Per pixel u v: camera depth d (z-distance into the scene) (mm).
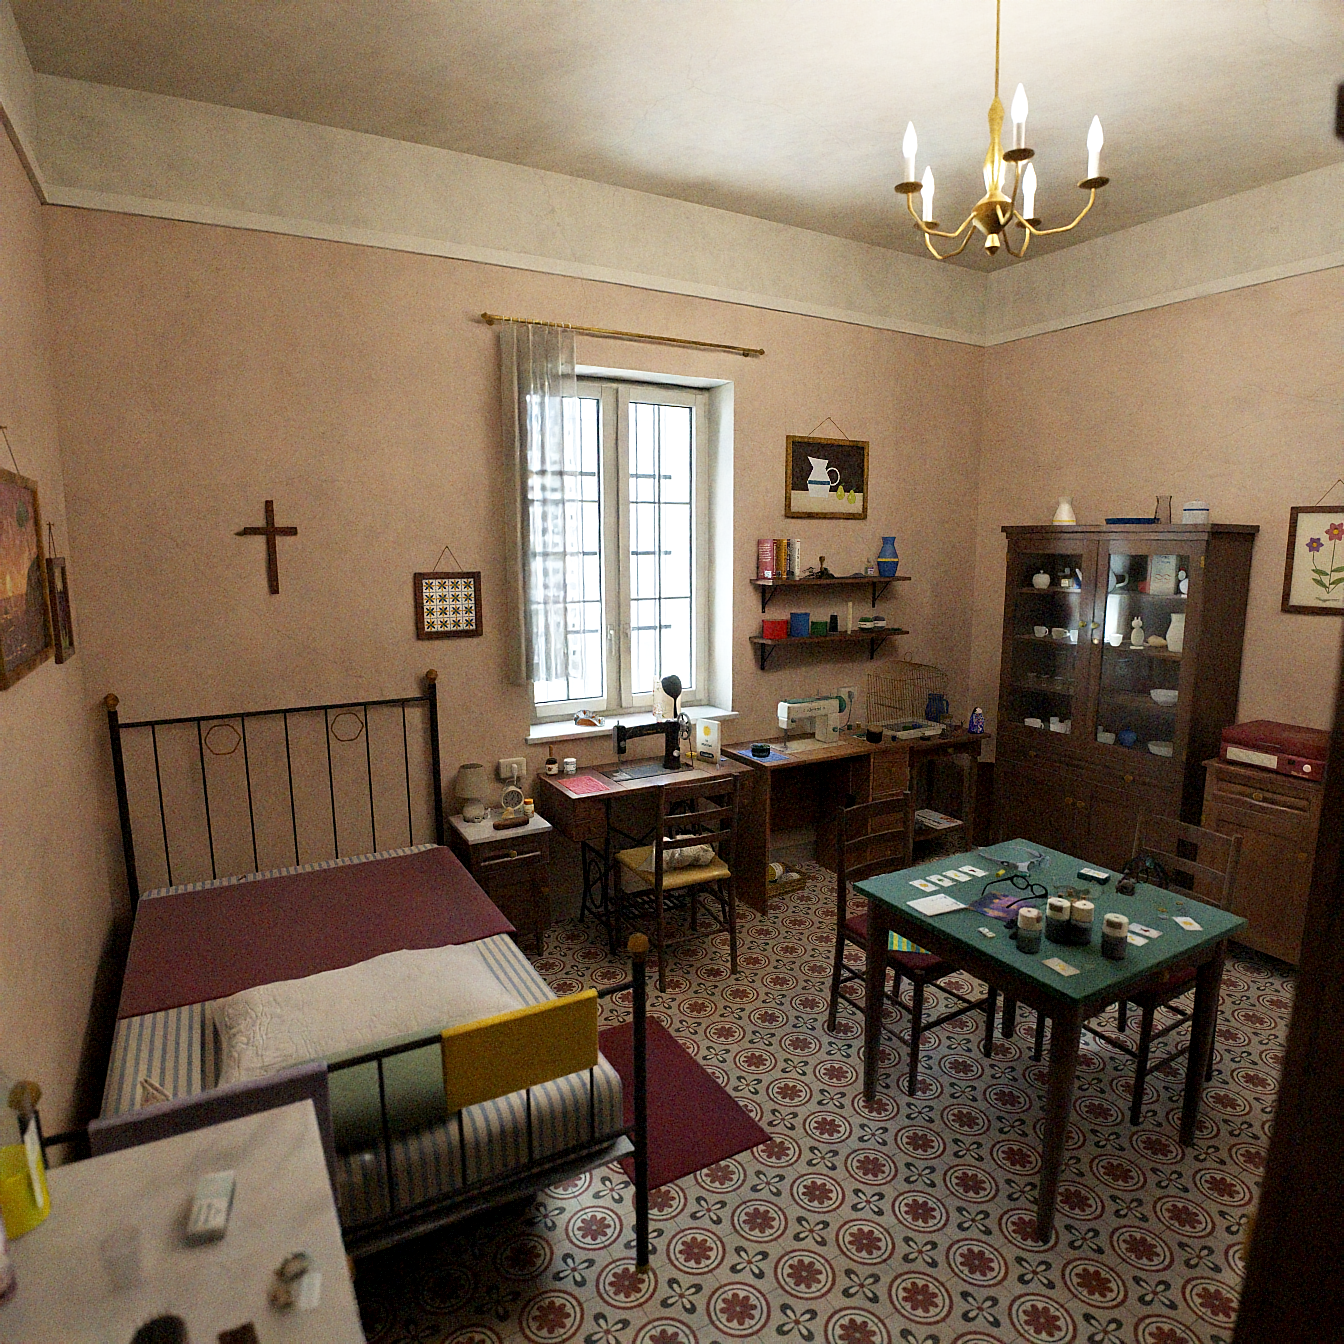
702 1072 2838
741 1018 3176
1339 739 629
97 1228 1045
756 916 4056
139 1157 1178
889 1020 3153
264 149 2970
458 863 3295
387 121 3041
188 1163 1170
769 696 4465
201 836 3192
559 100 2916
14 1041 1624
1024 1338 1836
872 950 2603
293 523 3206
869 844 3055
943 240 4309
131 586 2964
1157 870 2636
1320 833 645
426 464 3424
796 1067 2871
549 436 3574
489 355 3488
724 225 3946
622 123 3089
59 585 2547
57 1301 933
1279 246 3485
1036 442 4660
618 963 3601
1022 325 4668
